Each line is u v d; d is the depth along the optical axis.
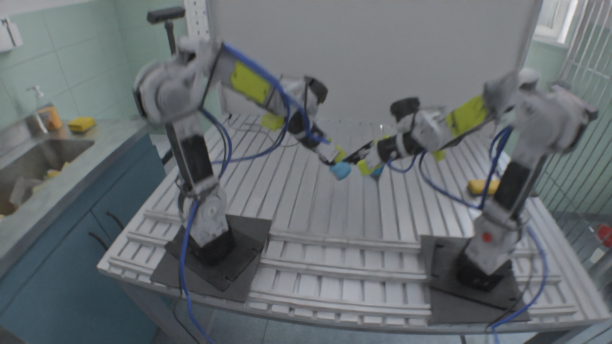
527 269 0.503
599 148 1.315
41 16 0.807
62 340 0.559
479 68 0.845
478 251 0.411
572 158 1.400
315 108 0.529
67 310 0.590
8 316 0.415
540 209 0.658
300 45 0.899
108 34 1.213
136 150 0.894
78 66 1.068
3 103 0.730
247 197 0.693
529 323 0.405
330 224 0.623
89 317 0.670
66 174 0.650
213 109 1.561
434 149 0.451
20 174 0.747
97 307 0.708
